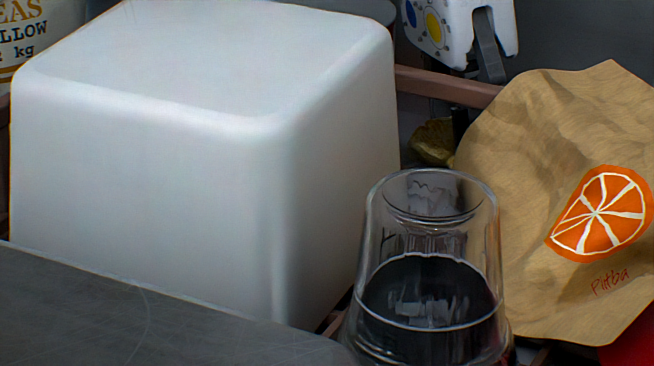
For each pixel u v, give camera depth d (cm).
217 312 70.7
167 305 71.2
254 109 81.5
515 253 93.6
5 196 96.2
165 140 81.9
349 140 88.1
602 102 94.7
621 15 105.5
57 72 85.5
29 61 87.1
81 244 86.9
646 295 83.9
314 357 67.6
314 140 83.4
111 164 84.0
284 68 86.5
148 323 69.8
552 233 91.0
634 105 93.9
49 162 85.8
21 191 87.5
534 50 109.7
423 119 115.8
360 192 90.8
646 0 104.1
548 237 90.7
